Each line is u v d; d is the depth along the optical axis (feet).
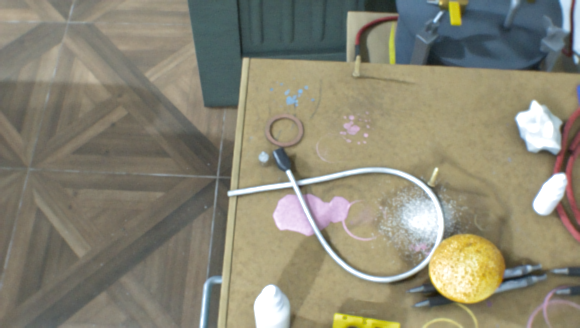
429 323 2.257
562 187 2.303
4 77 6.259
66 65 6.323
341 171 2.536
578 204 2.472
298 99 2.690
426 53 3.366
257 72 2.753
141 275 5.333
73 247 5.442
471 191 2.497
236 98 5.976
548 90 2.720
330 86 2.721
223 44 5.375
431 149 2.583
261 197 2.483
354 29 4.571
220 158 5.845
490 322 2.260
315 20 5.246
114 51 6.401
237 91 5.893
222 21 5.155
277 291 2.000
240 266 2.355
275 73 2.751
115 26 6.550
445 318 2.267
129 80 6.238
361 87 2.719
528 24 3.417
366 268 2.353
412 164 2.551
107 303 5.220
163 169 5.790
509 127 2.633
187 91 6.178
